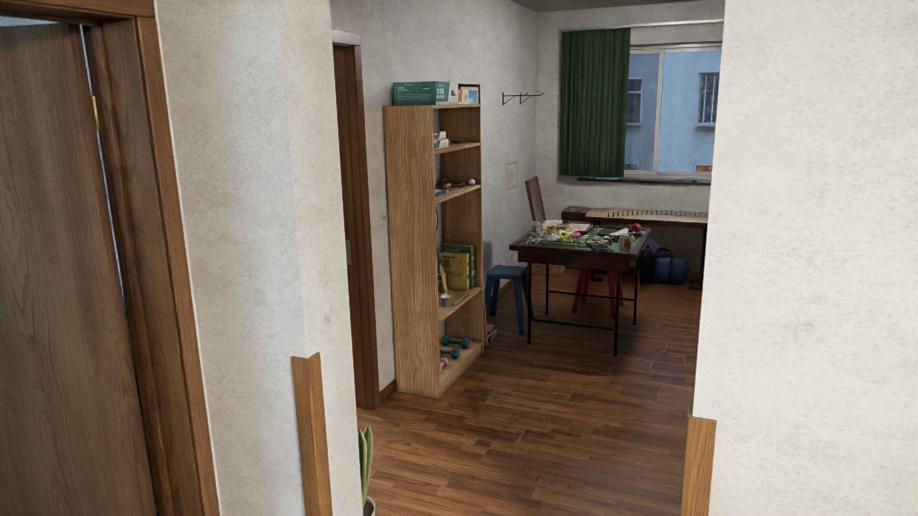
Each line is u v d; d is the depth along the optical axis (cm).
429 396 381.3
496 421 351.3
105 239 188.3
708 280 135.0
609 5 574.8
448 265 425.0
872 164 118.4
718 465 143.6
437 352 371.6
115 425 204.5
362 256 344.3
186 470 204.3
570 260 426.5
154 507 213.7
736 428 140.0
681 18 564.5
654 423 346.1
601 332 480.9
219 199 183.4
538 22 614.2
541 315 520.9
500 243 561.4
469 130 410.0
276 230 177.9
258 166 175.1
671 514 270.7
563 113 616.4
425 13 390.2
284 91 165.9
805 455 135.6
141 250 188.5
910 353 123.3
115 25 171.9
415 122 342.5
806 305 128.6
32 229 193.5
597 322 502.3
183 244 189.6
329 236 190.4
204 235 189.0
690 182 591.1
